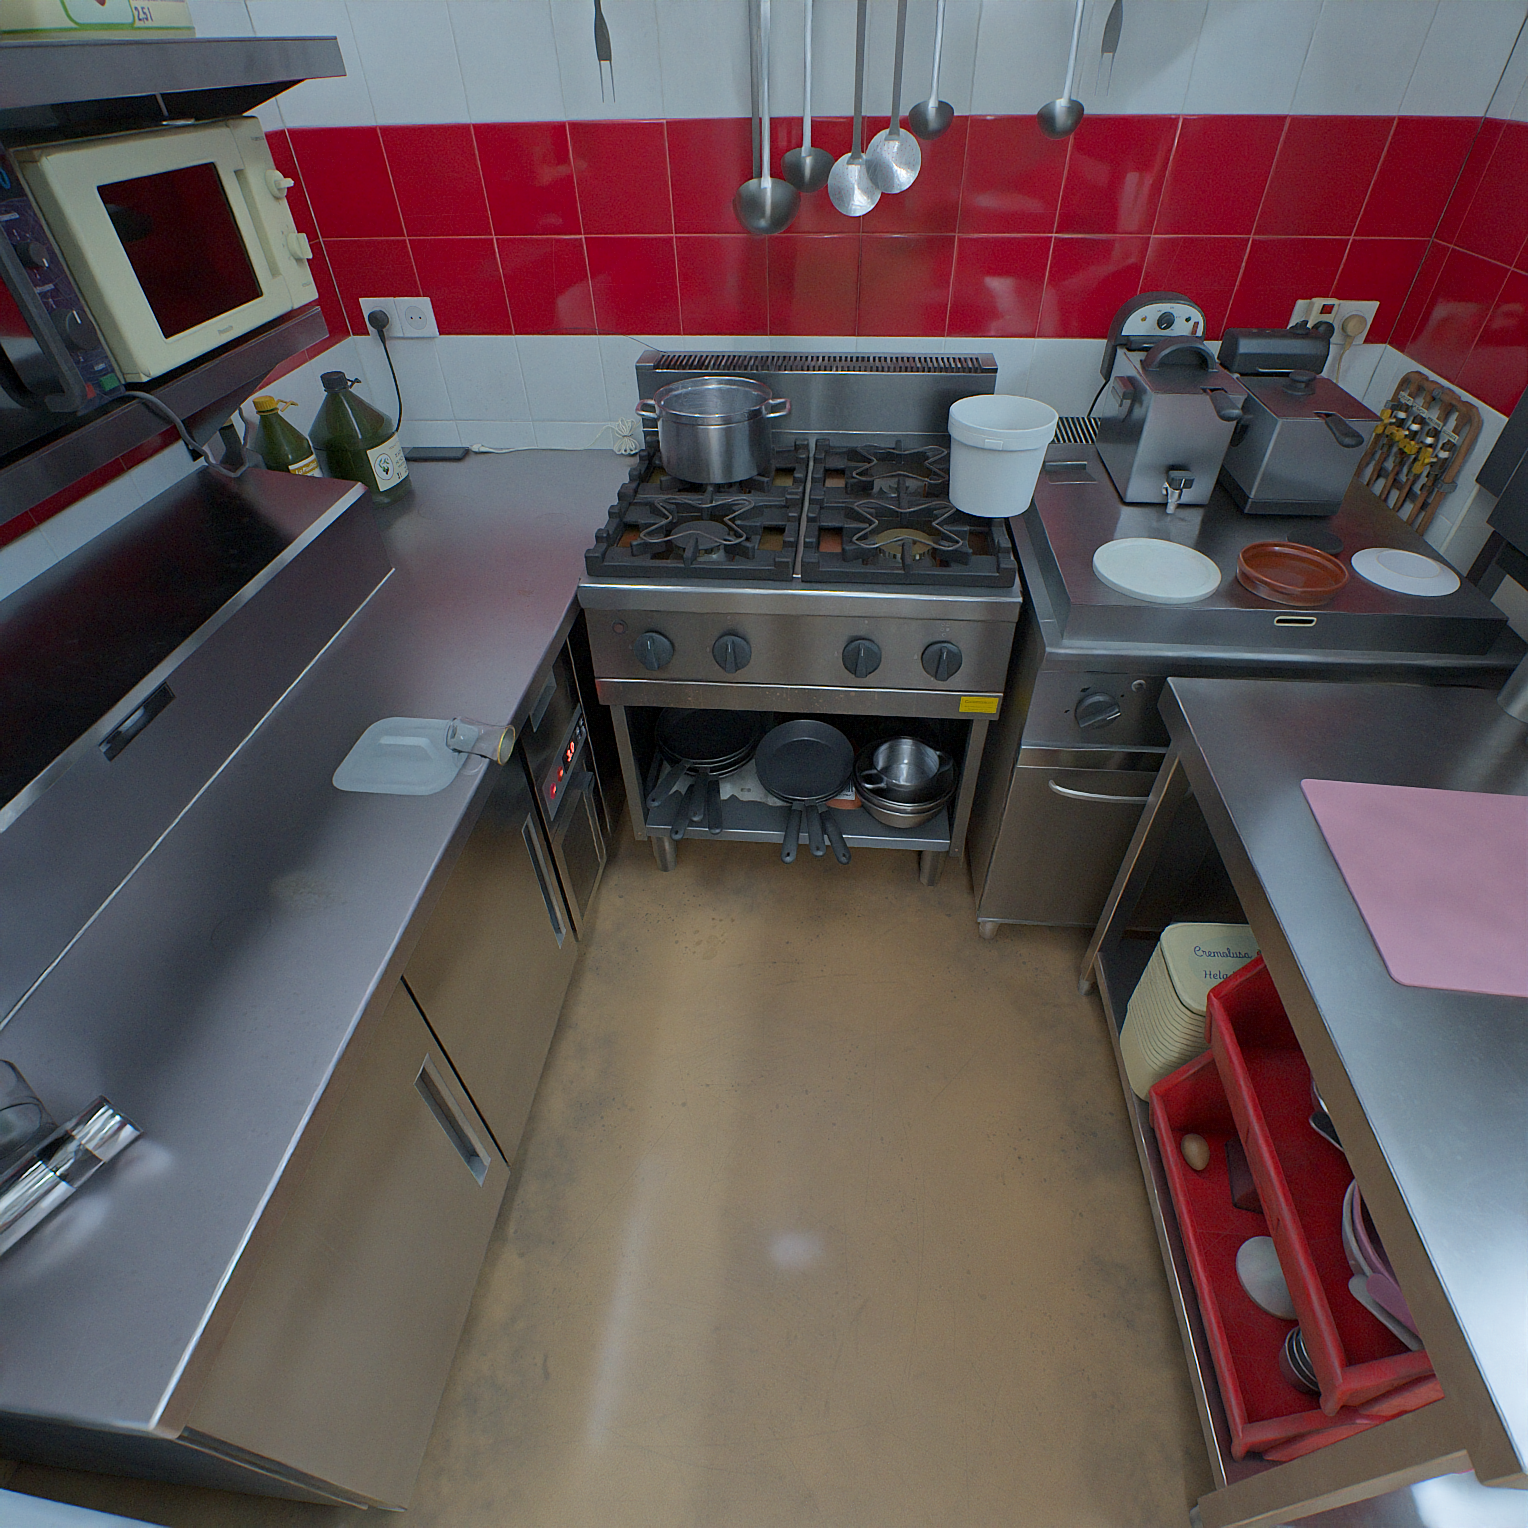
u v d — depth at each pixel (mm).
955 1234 1442
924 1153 1548
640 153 1655
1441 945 909
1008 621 1451
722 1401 1268
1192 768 1193
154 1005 889
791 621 1515
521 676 1337
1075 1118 1592
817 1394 1273
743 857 2111
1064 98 1367
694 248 1761
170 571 1222
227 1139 779
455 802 1120
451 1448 1228
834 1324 1343
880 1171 1524
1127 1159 1532
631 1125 1597
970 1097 1627
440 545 1688
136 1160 765
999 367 1868
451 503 1839
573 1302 1372
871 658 1521
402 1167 1020
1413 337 1681
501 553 1656
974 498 1536
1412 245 1643
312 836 1076
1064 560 1414
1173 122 1549
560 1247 1436
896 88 1399
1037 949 1886
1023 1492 1180
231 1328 724
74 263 905
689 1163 1541
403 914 978
